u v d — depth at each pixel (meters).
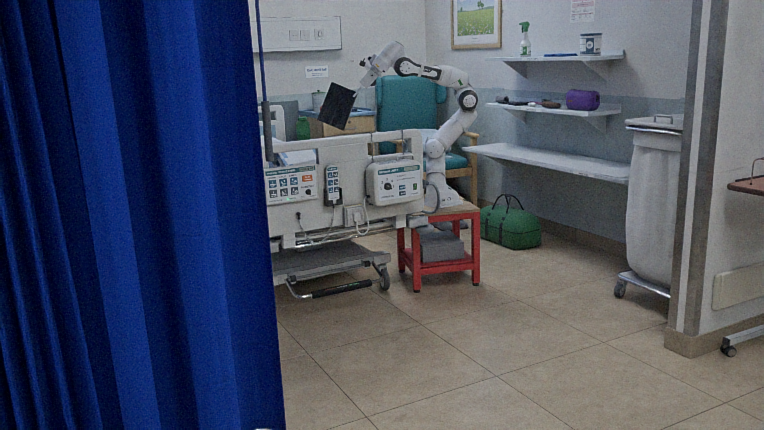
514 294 3.532
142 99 1.664
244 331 1.934
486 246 4.391
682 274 2.722
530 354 2.846
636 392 2.505
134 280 1.576
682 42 3.447
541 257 4.120
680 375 2.618
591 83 4.061
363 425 2.361
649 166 3.128
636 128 3.153
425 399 2.518
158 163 1.621
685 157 2.624
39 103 1.550
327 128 4.877
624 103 3.852
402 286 3.719
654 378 2.603
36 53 1.509
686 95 2.577
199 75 1.579
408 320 3.253
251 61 1.705
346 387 2.632
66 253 1.536
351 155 3.088
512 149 4.551
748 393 2.469
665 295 3.124
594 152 4.124
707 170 2.548
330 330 3.174
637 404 2.423
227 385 1.743
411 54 5.681
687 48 3.425
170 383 1.866
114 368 1.615
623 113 3.870
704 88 2.503
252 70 1.710
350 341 3.045
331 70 5.374
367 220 3.103
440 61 5.553
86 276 1.622
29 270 1.579
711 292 2.725
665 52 3.549
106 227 1.510
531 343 2.949
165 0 1.485
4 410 1.594
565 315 3.235
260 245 1.854
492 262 4.064
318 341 3.059
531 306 3.364
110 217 1.507
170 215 1.622
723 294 2.722
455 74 3.417
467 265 3.634
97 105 1.452
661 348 2.851
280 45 5.060
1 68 1.410
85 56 1.421
